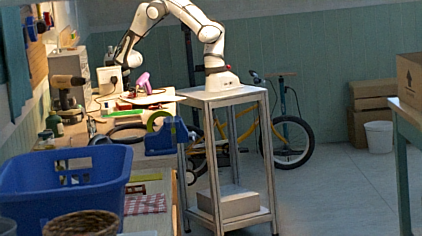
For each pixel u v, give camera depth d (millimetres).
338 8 7803
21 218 2541
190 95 5601
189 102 5590
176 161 3904
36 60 4595
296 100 7925
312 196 6490
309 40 7842
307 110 7943
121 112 4977
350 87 7802
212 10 7774
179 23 7776
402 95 4763
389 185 6574
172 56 7823
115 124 4634
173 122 3935
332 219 5955
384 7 7818
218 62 5617
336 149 7735
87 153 2996
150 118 4218
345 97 7936
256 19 7796
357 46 7866
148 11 5634
